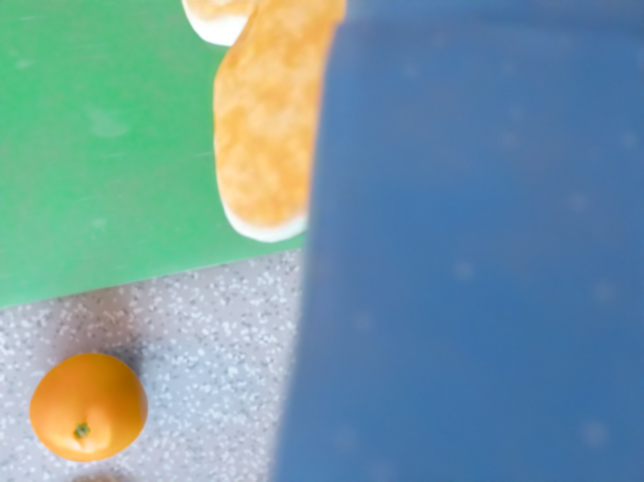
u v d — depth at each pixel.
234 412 0.367
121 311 0.340
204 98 0.310
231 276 0.346
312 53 0.057
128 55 0.299
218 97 0.061
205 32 0.072
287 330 0.360
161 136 0.311
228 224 0.328
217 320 0.351
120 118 0.305
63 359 0.341
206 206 0.323
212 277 0.345
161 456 0.366
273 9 0.060
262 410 0.370
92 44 0.295
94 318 0.339
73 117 0.301
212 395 0.362
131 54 0.299
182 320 0.348
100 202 0.313
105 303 0.338
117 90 0.302
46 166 0.304
